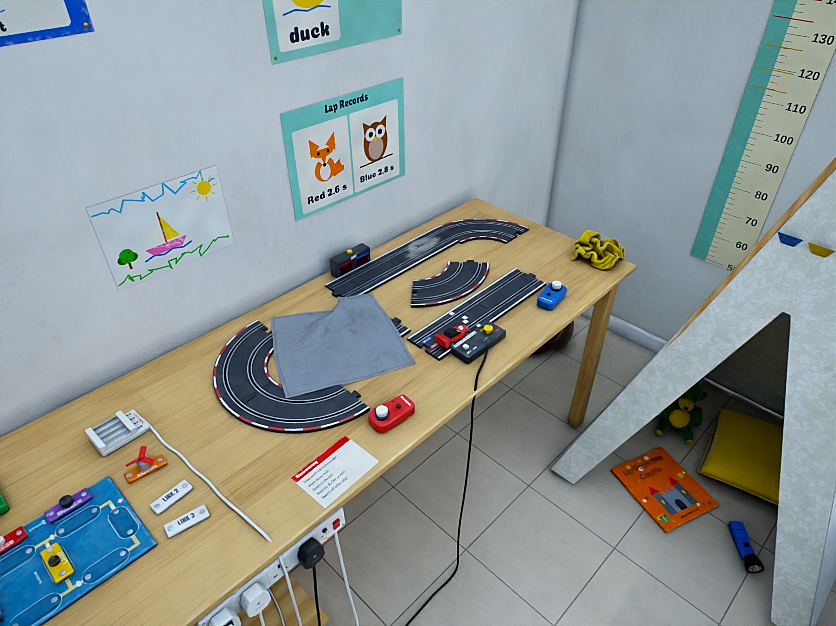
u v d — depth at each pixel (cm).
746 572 176.3
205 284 148.7
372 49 154.3
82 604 97.3
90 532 106.8
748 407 229.2
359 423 128.4
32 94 104.7
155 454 121.8
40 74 104.2
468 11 173.5
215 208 141.1
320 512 111.0
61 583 99.3
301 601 145.7
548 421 223.5
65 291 124.1
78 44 106.4
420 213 198.6
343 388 135.8
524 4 190.2
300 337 151.3
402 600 169.6
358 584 173.3
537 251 184.6
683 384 167.3
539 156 237.8
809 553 153.3
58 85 106.9
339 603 168.9
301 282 172.6
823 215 137.8
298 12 134.5
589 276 173.6
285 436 125.6
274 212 154.4
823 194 137.0
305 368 142.1
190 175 132.8
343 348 146.7
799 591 156.7
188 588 99.4
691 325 162.8
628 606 168.2
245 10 125.6
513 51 196.6
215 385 136.6
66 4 102.4
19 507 111.8
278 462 120.2
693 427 221.2
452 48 175.4
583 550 181.9
